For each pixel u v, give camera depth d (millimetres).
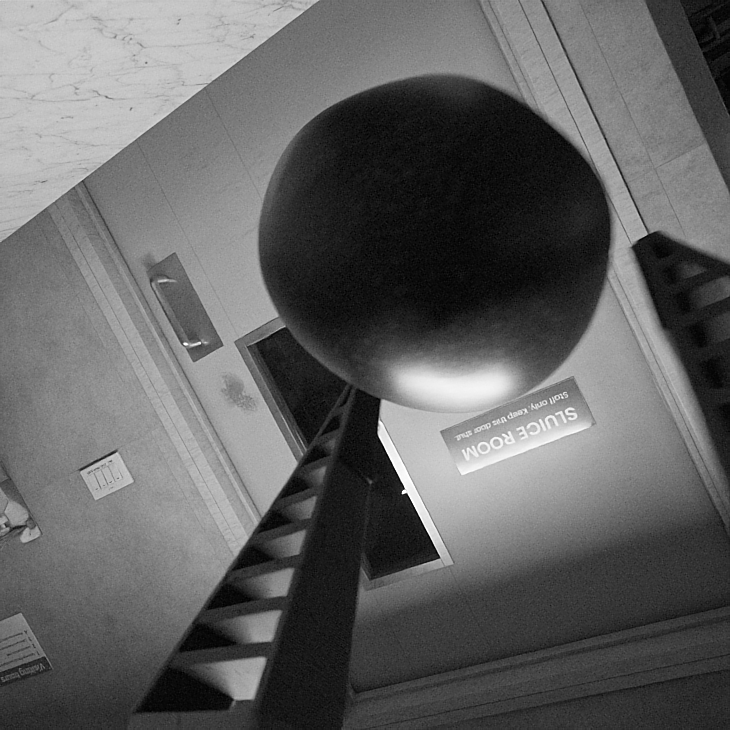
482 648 1277
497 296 74
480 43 1001
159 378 1280
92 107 836
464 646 1290
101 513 1438
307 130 90
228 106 1163
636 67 887
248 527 1327
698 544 1088
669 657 1081
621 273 954
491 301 74
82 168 994
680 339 73
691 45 859
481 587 1244
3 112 748
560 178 78
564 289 78
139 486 1380
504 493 1179
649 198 923
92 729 1642
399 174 73
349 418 122
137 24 716
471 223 71
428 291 73
